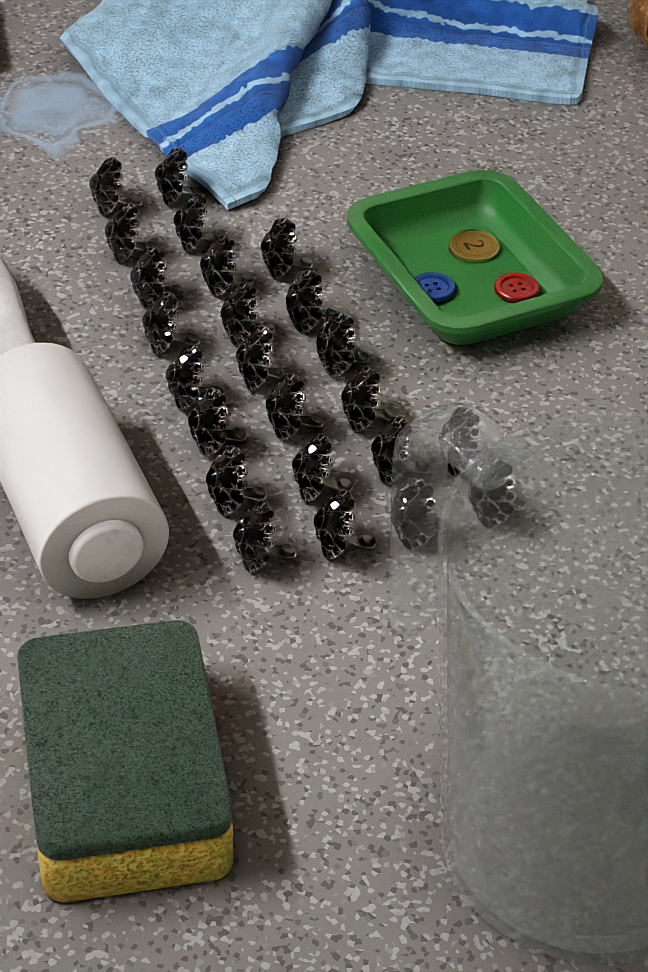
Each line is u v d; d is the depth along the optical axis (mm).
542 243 890
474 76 1022
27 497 719
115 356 845
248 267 897
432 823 657
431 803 664
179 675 663
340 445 804
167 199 927
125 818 617
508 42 1049
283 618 729
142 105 991
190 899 632
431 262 895
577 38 1048
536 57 1038
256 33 1017
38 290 881
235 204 930
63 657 669
